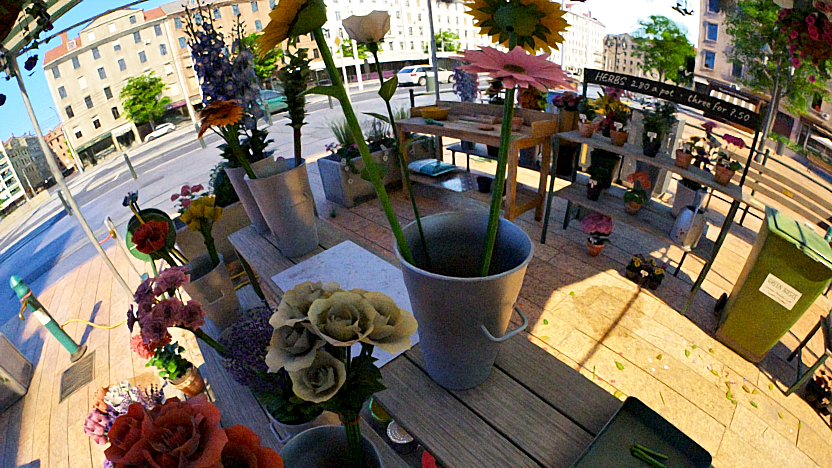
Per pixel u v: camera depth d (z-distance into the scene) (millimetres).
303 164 756
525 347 604
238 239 1072
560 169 2209
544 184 2257
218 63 652
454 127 2082
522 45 299
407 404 544
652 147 1313
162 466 193
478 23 297
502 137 362
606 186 2020
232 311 1035
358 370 362
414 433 504
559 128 1982
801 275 821
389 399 554
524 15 244
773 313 1036
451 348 455
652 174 1660
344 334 286
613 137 1472
